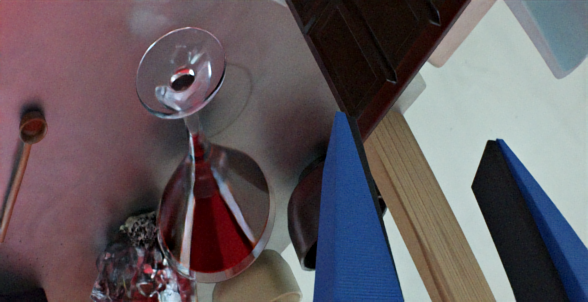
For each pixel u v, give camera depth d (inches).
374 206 2.54
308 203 22.49
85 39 12.63
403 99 24.86
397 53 7.00
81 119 14.49
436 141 30.85
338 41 7.75
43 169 14.93
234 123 18.86
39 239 17.15
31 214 16.00
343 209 2.47
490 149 3.32
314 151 23.67
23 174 13.94
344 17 7.65
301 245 22.74
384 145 21.26
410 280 32.27
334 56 7.80
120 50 13.58
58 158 15.01
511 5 10.85
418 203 20.73
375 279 2.16
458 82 31.16
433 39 6.73
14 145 13.55
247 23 15.59
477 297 20.42
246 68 17.06
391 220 33.17
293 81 18.99
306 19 8.21
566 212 25.50
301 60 18.36
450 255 20.47
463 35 23.60
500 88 29.68
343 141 2.92
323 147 23.86
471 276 21.17
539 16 17.61
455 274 19.80
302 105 20.45
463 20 22.58
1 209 14.95
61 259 18.77
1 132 12.92
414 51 6.87
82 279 20.61
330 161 3.00
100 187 17.15
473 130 29.71
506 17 29.29
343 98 7.64
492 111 29.57
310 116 21.35
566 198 25.70
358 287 2.11
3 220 14.92
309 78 19.40
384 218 33.52
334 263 2.19
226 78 16.87
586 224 24.72
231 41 15.77
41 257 17.94
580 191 25.41
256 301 24.73
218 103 17.55
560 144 26.89
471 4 21.95
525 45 28.56
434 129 31.03
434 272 18.37
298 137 22.02
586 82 25.84
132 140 16.43
